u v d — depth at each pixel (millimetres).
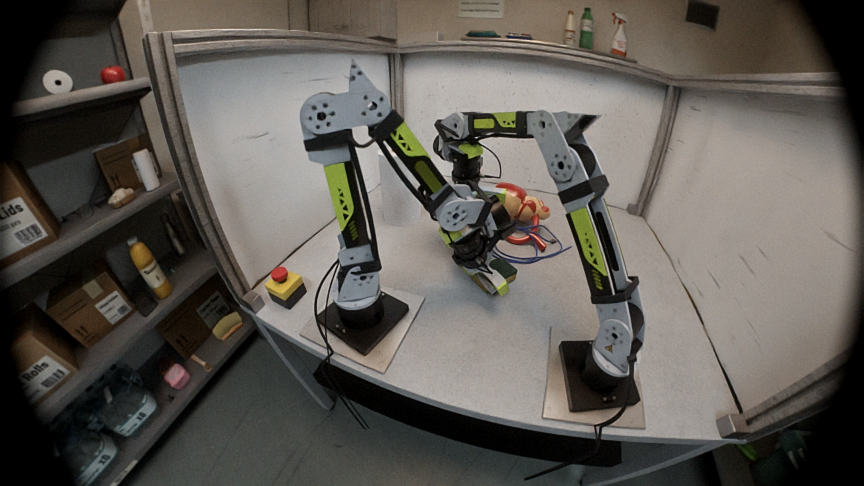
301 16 1351
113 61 490
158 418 588
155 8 549
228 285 494
